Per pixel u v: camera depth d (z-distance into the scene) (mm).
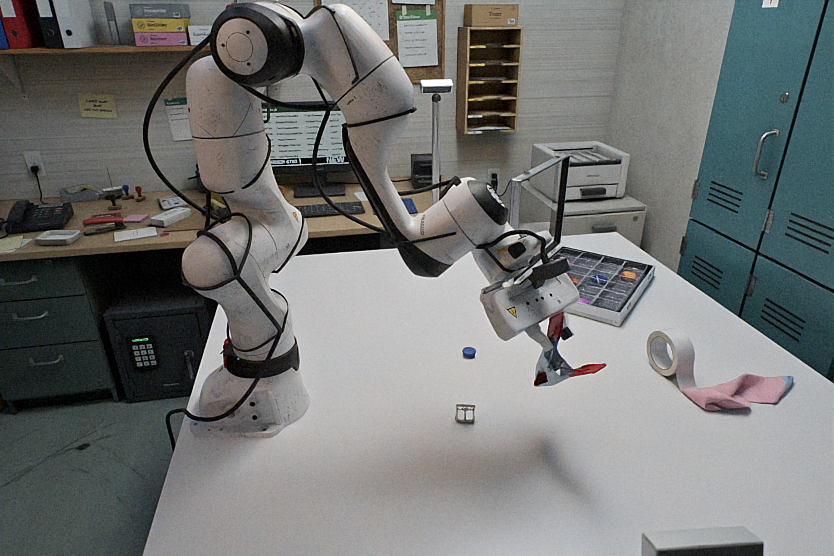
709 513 849
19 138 2509
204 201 2540
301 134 2542
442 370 1195
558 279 974
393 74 781
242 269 860
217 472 931
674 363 1130
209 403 1004
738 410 1069
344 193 2616
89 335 2234
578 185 2612
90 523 1834
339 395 1118
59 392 2312
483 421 1044
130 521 1841
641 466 938
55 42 2170
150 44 2288
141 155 2640
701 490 890
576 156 2750
